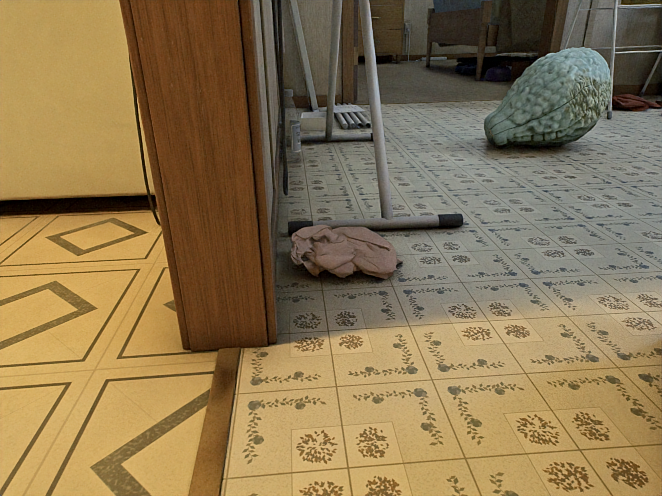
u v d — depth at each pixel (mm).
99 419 524
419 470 456
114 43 962
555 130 1515
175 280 589
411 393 551
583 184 1251
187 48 479
